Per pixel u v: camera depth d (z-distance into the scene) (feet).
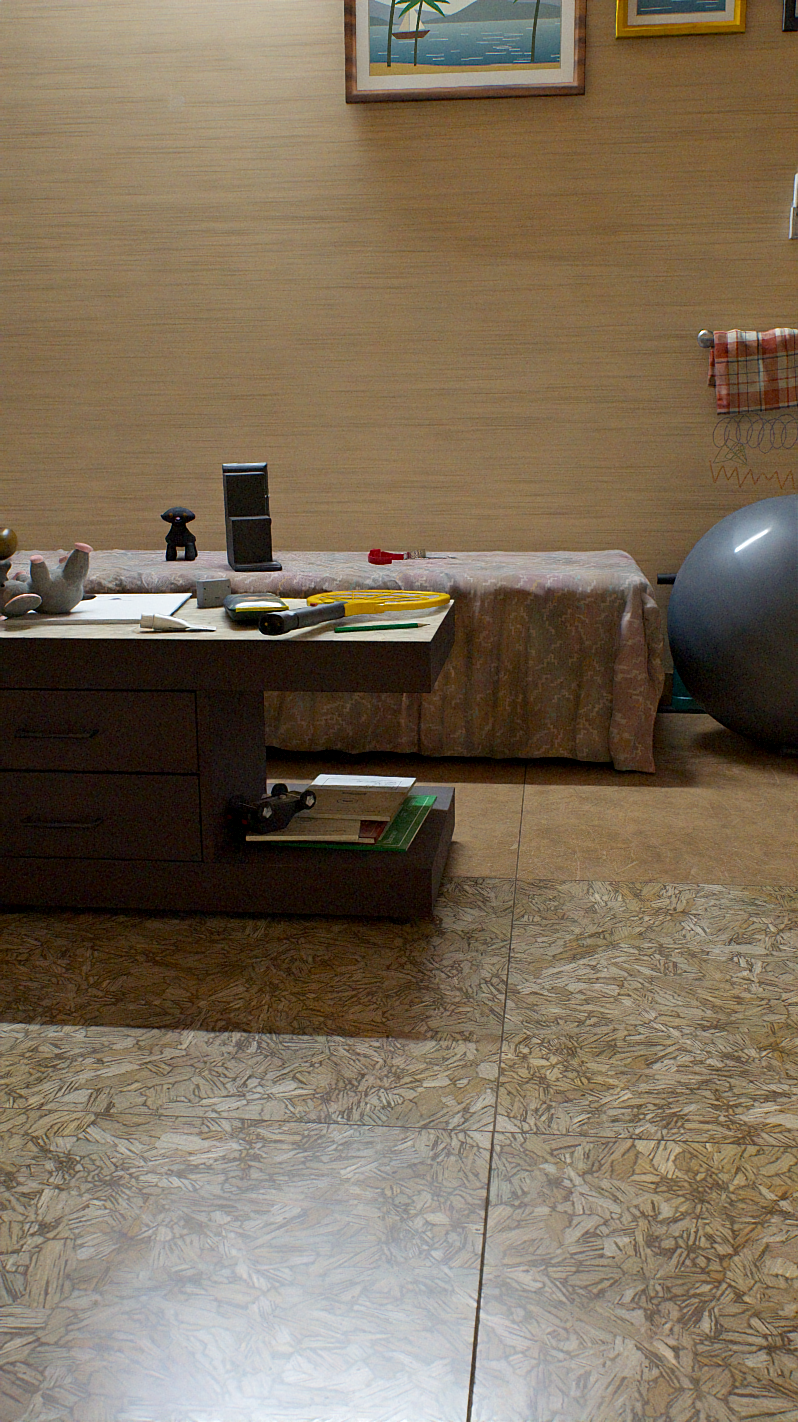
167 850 6.416
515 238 10.813
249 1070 4.997
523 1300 3.669
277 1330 3.557
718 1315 3.602
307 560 10.504
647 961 5.983
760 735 9.637
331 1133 4.544
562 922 6.464
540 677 9.188
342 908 6.377
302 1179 4.268
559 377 11.000
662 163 10.574
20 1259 3.873
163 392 11.391
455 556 10.732
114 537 11.703
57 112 11.012
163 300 11.231
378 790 7.257
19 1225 4.039
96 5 10.806
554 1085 4.862
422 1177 4.273
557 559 10.282
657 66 10.434
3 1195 4.198
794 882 7.005
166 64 10.839
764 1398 3.297
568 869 7.240
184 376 11.343
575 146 10.620
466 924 6.448
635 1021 5.380
